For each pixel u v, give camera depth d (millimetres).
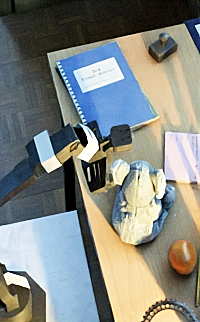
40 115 3176
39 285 2073
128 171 1920
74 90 2267
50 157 1649
